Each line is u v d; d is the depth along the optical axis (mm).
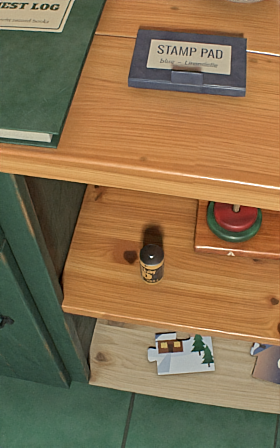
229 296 804
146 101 475
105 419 1171
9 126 439
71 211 838
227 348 1139
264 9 539
